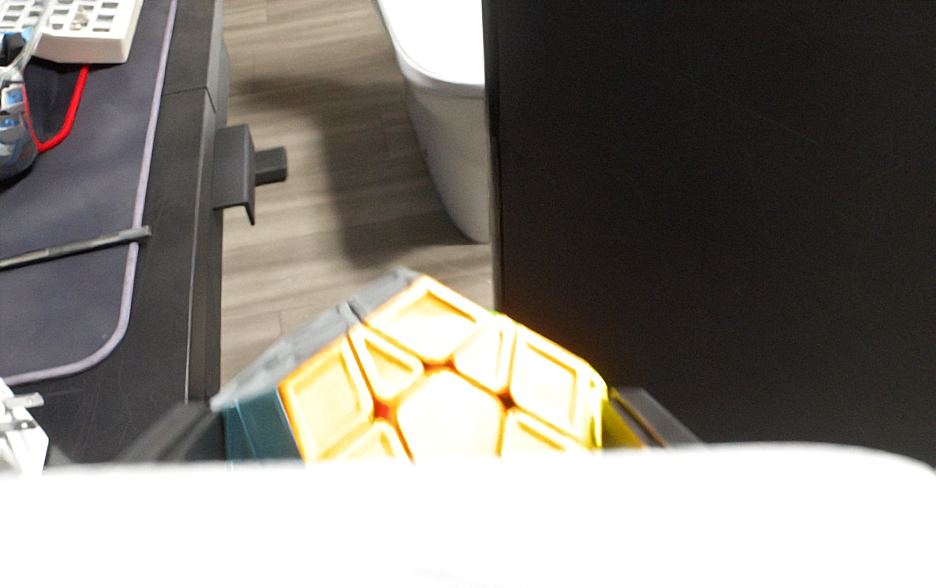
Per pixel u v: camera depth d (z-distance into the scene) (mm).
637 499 56
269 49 2044
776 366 648
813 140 499
